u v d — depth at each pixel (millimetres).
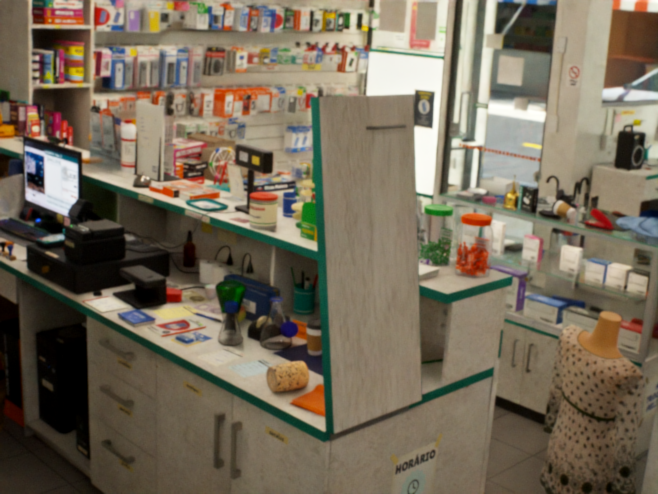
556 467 3592
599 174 6411
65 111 5704
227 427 2808
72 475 3662
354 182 2416
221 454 2852
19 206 4540
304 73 7158
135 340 3101
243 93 6608
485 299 2866
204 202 3706
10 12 5224
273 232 3314
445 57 6958
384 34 7914
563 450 3566
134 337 3103
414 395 2660
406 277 2592
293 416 2549
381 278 2519
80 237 3427
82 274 3433
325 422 2456
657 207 7062
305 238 3257
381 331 2537
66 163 4108
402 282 2582
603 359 3421
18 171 4532
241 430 2758
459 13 6861
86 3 5358
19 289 3782
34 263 3644
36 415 3947
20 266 3749
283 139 7157
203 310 3358
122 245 3550
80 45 5468
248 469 2761
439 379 2861
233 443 2745
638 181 6204
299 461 2580
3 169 5115
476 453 3035
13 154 4659
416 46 8234
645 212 6937
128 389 3209
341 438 2524
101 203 4634
